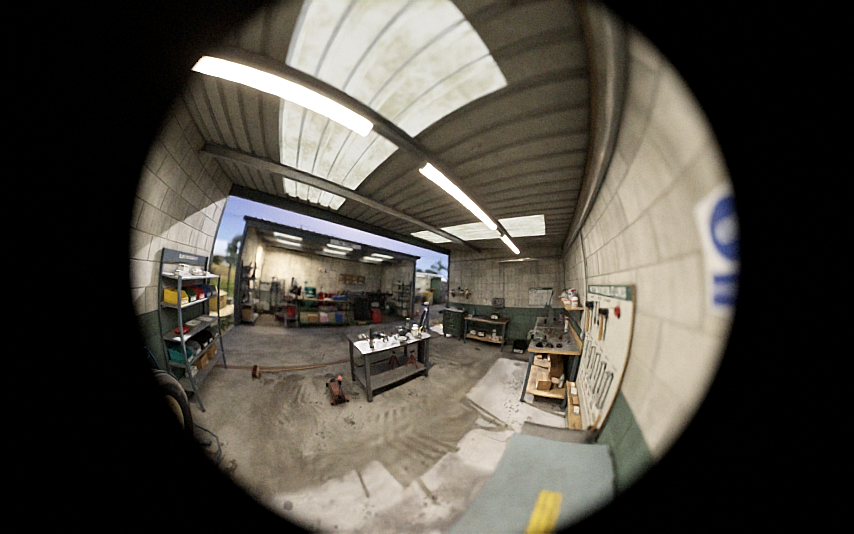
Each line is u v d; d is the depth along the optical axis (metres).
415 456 0.617
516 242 3.351
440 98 0.575
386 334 2.179
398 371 1.963
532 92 0.412
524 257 3.667
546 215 1.790
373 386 1.474
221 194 0.735
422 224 2.713
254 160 0.715
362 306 4.929
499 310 3.857
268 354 1.415
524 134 0.713
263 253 3.822
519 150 0.867
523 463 0.198
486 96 0.535
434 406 1.396
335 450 0.475
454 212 2.199
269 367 1.144
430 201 1.953
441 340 4.032
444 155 1.074
